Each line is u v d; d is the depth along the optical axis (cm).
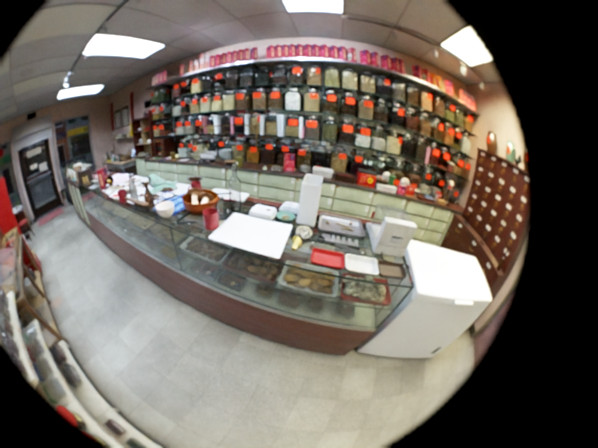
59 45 52.6
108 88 306.6
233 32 169.1
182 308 139.2
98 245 205.2
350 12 82.0
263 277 87.3
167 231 116.1
